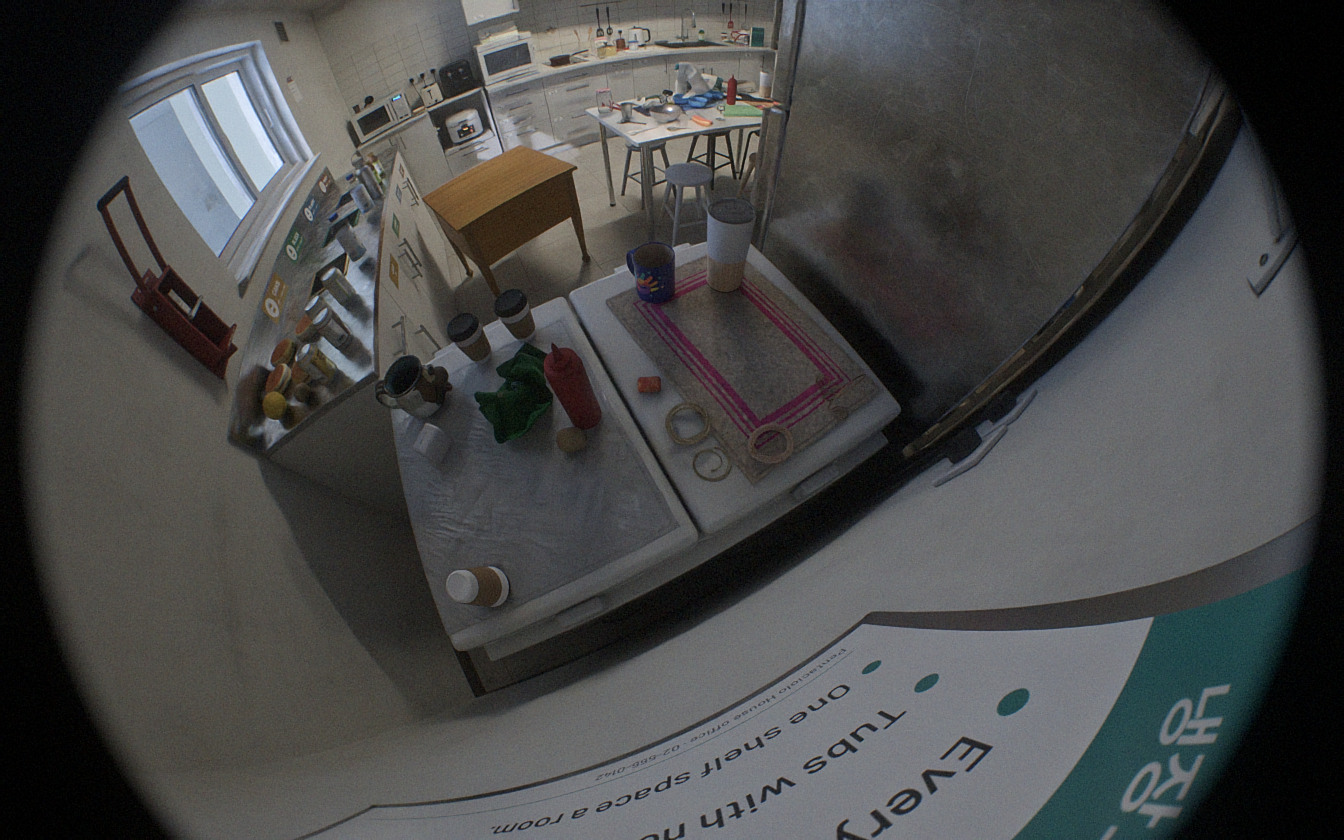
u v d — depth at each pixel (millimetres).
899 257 546
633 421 660
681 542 562
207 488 398
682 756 106
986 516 169
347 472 907
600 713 251
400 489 1137
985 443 325
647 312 746
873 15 270
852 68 377
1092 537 66
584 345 720
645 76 2448
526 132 2442
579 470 611
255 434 615
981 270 410
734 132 2978
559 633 585
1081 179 193
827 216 646
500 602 498
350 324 790
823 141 536
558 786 109
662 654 437
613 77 2348
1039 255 308
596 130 2769
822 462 615
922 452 1211
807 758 70
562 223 2293
